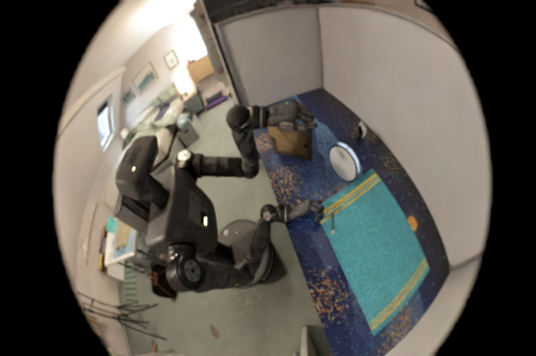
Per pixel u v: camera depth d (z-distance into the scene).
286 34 0.720
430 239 0.353
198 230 0.469
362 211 0.545
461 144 0.151
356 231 0.512
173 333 0.879
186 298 1.127
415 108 0.369
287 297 1.026
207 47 1.122
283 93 1.085
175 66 2.243
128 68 1.477
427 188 0.420
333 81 0.938
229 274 0.474
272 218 0.539
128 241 0.765
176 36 1.716
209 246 0.505
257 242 0.561
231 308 1.043
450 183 0.253
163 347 0.731
